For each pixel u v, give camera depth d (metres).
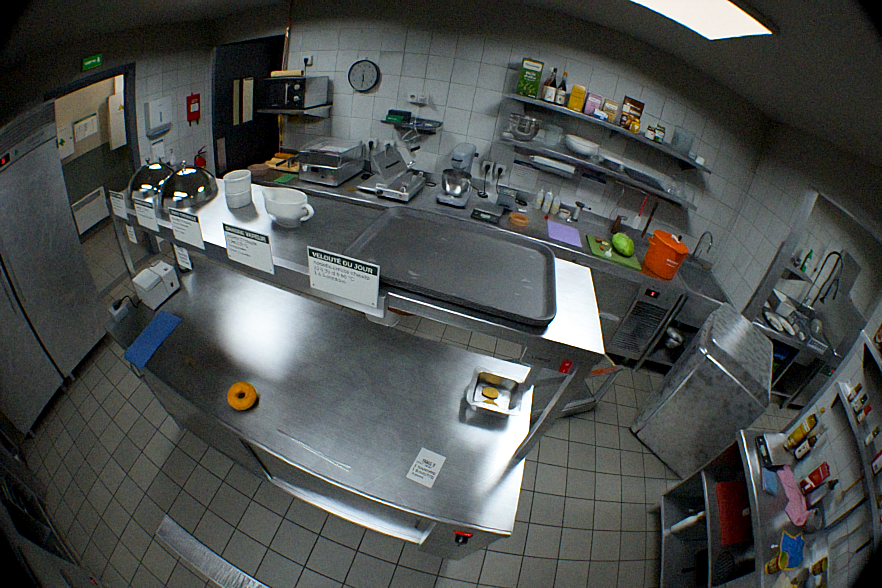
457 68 2.155
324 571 1.107
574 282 0.809
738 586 0.486
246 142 2.480
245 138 2.446
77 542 0.477
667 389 1.735
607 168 2.088
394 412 0.995
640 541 1.336
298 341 1.147
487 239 0.877
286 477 1.180
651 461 1.819
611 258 2.075
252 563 1.020
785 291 2.197
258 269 0.695
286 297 1.317
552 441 1.937
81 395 1.259
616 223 2.427
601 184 2.372
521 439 0.976
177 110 2.324
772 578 0.361
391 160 2.159
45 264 0.947
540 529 1.446
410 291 0.676
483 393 1.091
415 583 1.146
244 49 1.911
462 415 1.025
